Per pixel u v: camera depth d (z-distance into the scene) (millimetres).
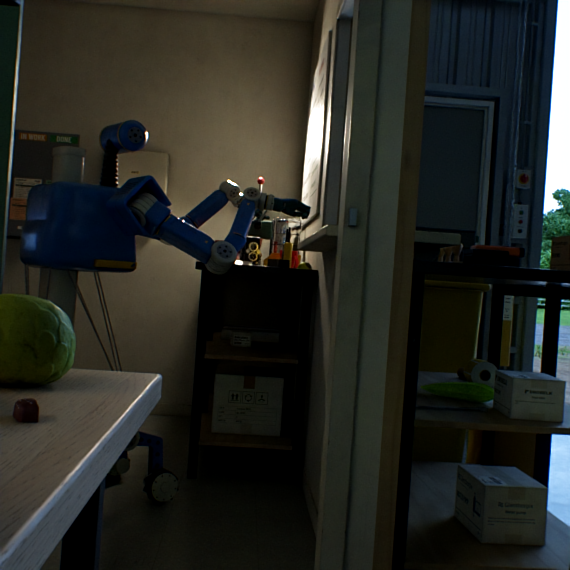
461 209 5112
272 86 4920
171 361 4885
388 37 1945
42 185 2932
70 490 410
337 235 2139
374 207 1943
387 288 1945
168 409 4877
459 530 2381
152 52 4879
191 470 3411
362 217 1931
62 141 4842
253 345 4015
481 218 5057
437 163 5103
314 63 4627
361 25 1931
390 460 1945
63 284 2916
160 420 4700
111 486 3203
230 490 3266
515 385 2194
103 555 2428
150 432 4330
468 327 3444
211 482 3372
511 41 5157
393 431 1946
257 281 4915
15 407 561
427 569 2077
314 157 3931
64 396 668
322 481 1988
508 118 5156
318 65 4102
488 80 5161
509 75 5156
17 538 319
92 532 783
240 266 3408
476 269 2069
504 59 5155
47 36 4844
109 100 4865
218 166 4902
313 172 3927
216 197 3482
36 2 4840
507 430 2089
